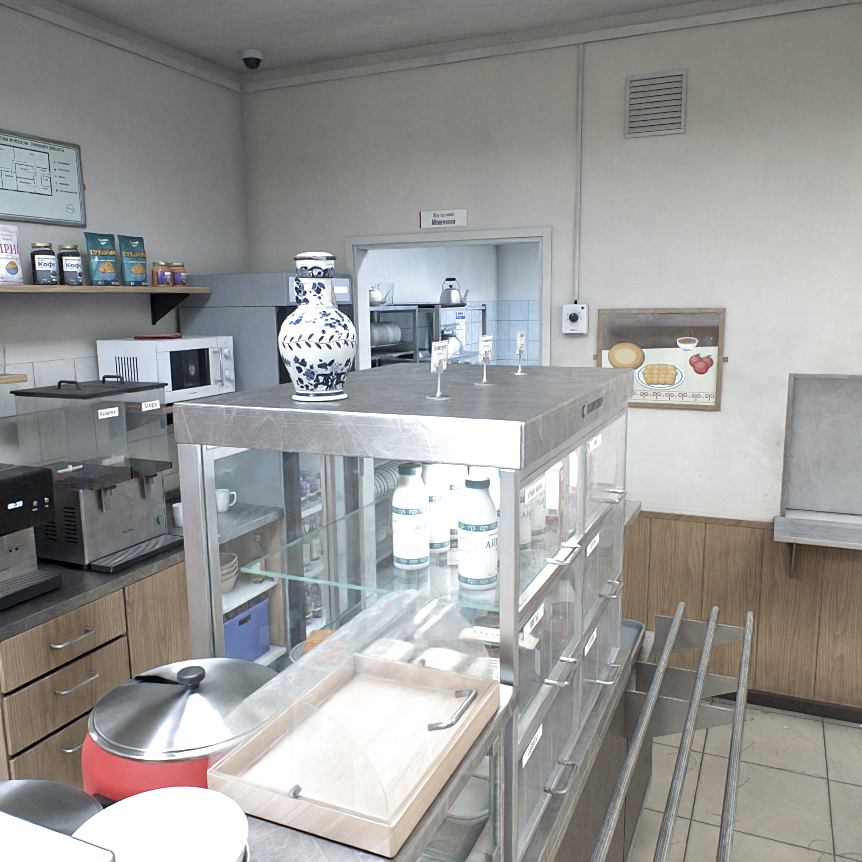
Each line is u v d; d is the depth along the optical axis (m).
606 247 3.506
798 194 3.164
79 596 2.612
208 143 3.942
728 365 3.374
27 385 3.074
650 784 2.717
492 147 3.646
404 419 1.251
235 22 3.365
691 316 3.398
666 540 3.597
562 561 1.387
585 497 1.646
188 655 3.125
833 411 3.358
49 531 2.895
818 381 3.363
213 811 0.765
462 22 3.402
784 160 3.165
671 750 3.199
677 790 1.618
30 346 3.076
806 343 3.237
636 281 3.476
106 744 1.137
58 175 3.141
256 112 4.133
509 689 1.227
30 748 2.481
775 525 3.254
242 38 3.570
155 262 3.474
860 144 3.050
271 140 4.122
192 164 3.846
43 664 2.498
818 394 3.371
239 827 0.734
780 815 2.790
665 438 3.532
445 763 0.983
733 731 1.839
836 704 3.407
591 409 1.588
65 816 0.953
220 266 4.079
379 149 3.880
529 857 1.357
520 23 3.425
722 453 3.441
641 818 2.550
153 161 3.611
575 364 3.647
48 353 3.153
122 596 2.787
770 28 3.113
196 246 3.905
